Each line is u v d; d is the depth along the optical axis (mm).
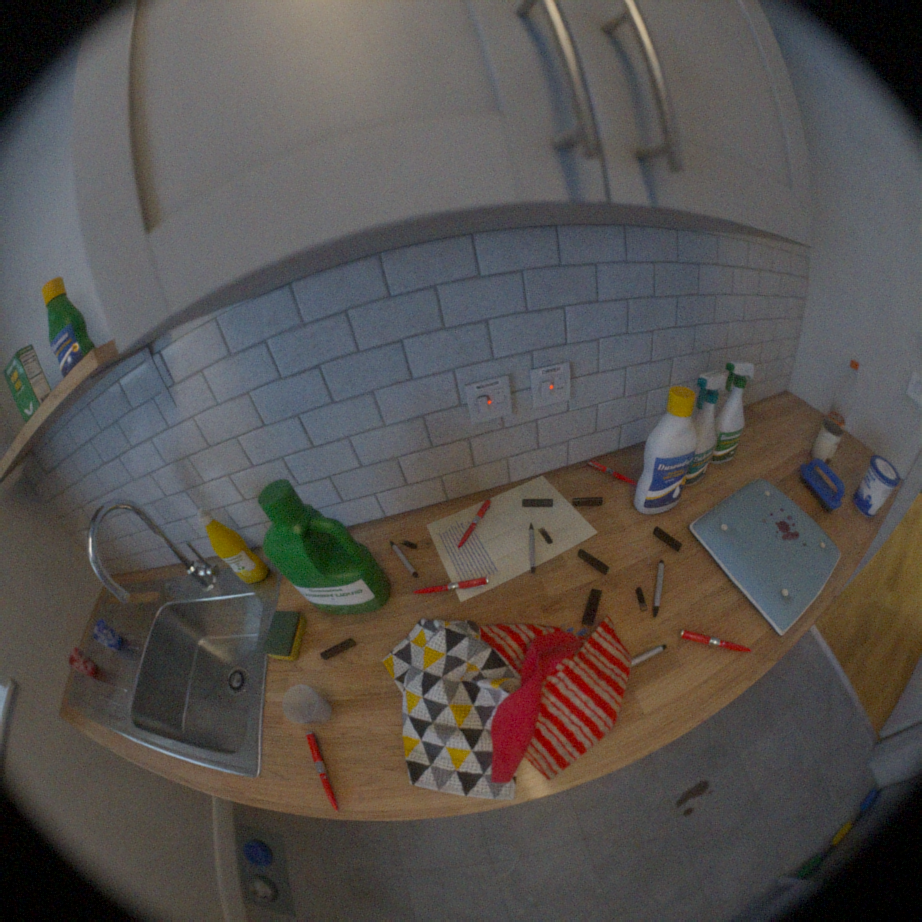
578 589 497
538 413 652
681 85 100
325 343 488
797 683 599
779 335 655
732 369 502
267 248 151
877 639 428
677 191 163
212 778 242
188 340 414
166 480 547
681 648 358
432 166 144
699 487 601
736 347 652
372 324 489
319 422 566
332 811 237
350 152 128
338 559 484
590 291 520
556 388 611
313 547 438
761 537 414
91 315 307
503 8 63
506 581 543
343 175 136
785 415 707
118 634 461
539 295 511
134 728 269
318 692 408
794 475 526
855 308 395
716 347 640
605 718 301
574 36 79
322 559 455
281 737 335
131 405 434
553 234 450
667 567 480
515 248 457
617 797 592
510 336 547
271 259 156
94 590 578
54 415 270
